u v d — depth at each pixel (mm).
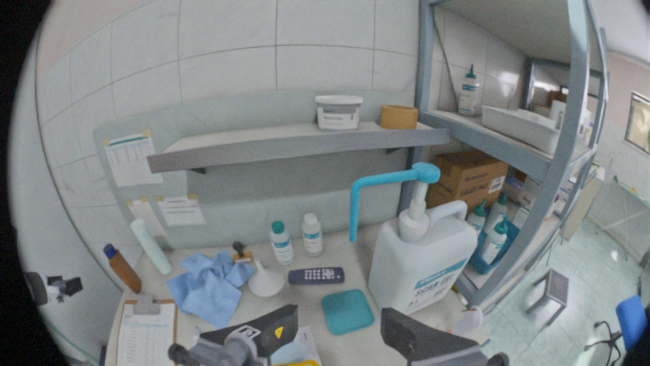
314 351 299
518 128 301
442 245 295
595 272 776
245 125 427
